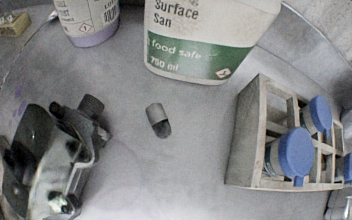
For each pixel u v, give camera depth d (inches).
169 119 5.75
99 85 5.75
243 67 7.47
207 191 4.97
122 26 7.20
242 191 5.13
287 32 6.72
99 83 5.78
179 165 5.18
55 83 5.38
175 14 3.49
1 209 2.03
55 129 2.25
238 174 4.43
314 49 6.63
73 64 5.89
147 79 6.22
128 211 4.24
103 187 4.40
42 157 1.98
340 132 5.41
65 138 2.61
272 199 5.12
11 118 4.20
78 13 4.37
